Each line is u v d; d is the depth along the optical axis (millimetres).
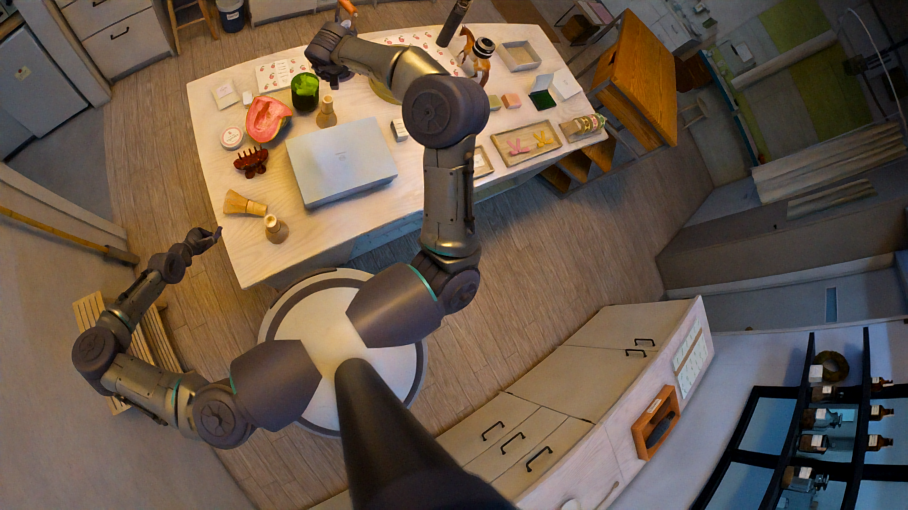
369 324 368
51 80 645
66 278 580
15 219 338
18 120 578
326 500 1206
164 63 1279
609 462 976
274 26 1612
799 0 1415
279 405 310
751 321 1503
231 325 1289
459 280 427
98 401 539
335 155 763
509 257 1947
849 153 1136
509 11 2488
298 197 769
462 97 305
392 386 375
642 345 1366
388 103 918
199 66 1381
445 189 375
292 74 799
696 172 3359
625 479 997
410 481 83
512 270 1938
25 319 337
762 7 1869
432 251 417
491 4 2424
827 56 1464
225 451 1133
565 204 2218
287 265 730
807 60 1714
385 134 895
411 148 919
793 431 569
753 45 2225
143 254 1144
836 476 356
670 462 975
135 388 259
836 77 1477
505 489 923
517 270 1952
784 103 2219
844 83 1415
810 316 1103
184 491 714
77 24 592
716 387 1186
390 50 333
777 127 2428
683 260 2298
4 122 493
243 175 718
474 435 1370
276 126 700
